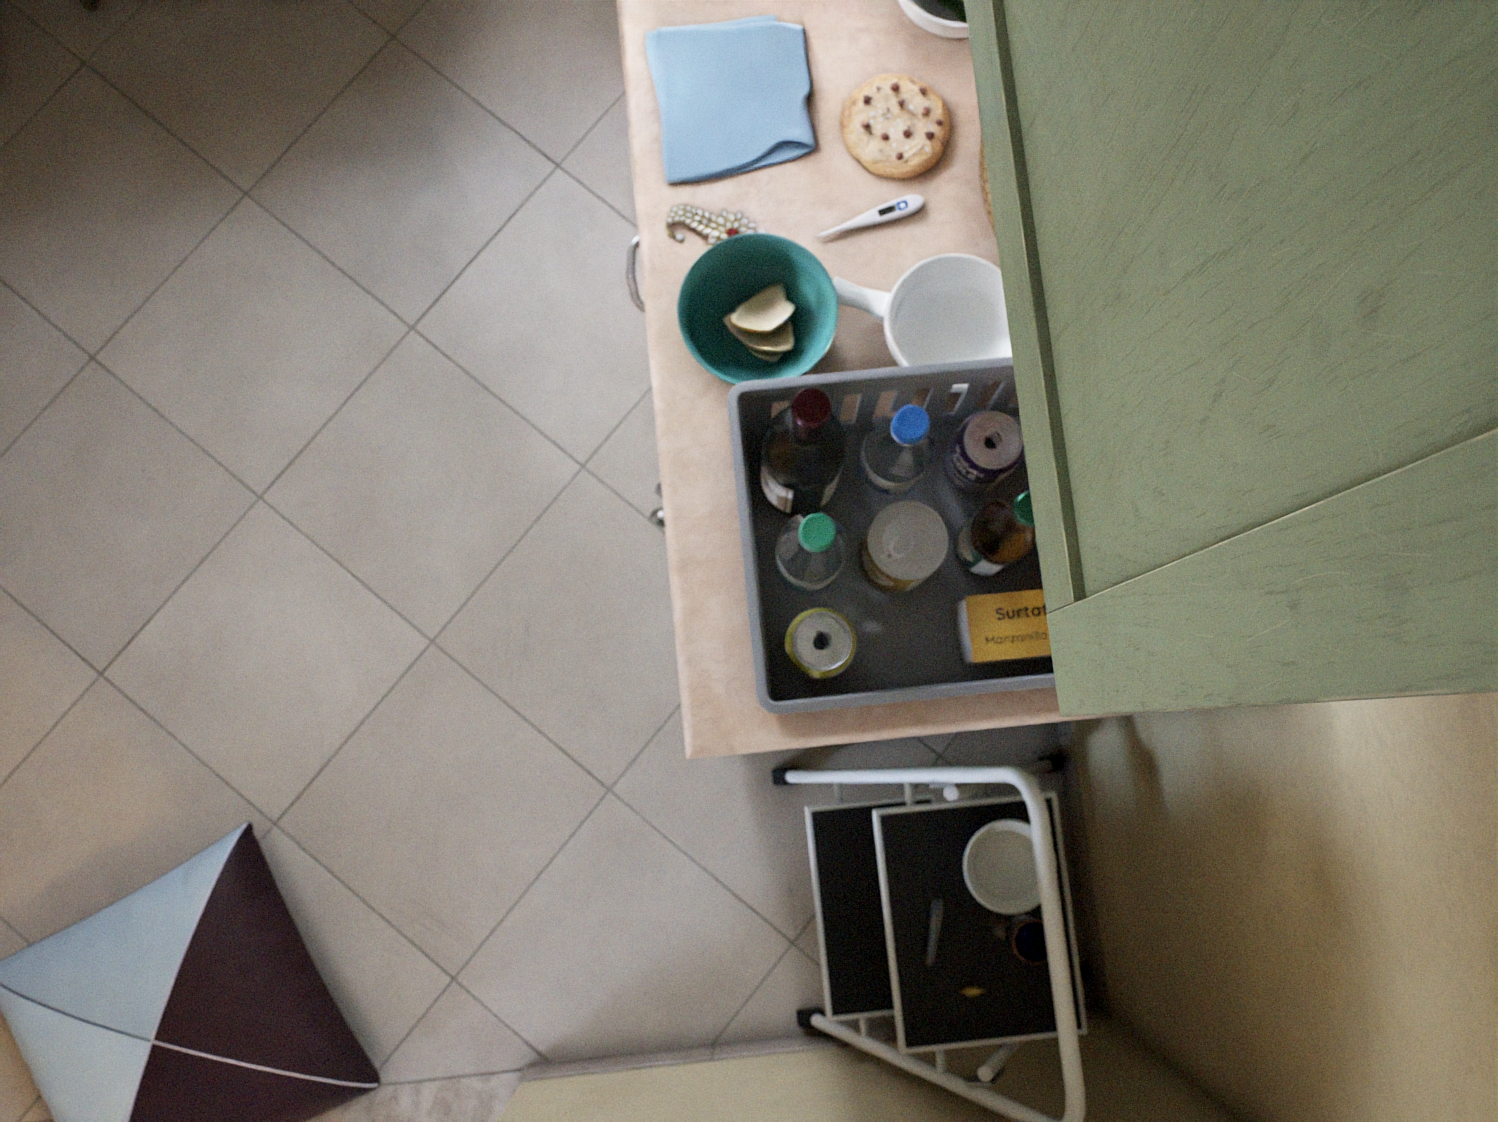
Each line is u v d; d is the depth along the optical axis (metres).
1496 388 0.299
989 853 1.639
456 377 2.207
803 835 2.100
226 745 2.111
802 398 0.967
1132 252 0.543
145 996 1.900
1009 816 1.656
